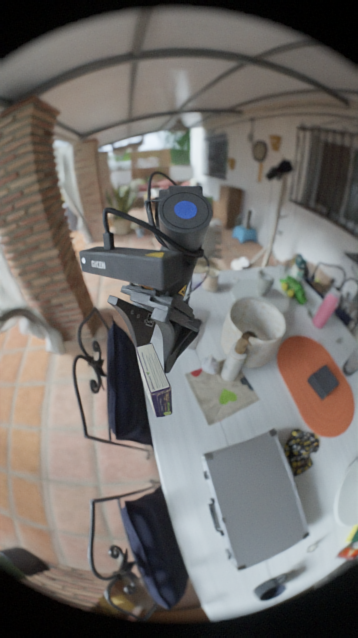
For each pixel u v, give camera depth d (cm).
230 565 15.4
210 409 53.1
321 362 60.4
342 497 19.7
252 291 84.2
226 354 65.7
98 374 54.1
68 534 48.2
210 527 26.9
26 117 39.9
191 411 52.9
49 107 49.9
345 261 127.3
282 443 42.7
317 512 22.1
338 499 19.9
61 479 79.9
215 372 60.0
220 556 18.7
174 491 35.6
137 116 198.5
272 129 179.2
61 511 61.3
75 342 166.7
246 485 31.3
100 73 47.7
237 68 52.6
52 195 97.8
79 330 51.0
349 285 127.8
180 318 21.6
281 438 43.9
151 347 27.5
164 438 47.0
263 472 33.1
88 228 315.9
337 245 162.9
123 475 89.4
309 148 139.7
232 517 25.3
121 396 52.8
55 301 133.4
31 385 130.0
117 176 520.2
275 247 285.7
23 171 64.2
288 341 69.0
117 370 58.6
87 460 93.9
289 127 147.5
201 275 100.5
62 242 117.8
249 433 46.6
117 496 32.9
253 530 21.3
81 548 41.5
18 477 70.2
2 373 133.7
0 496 49.9
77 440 103.4
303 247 222.6
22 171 63.9
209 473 34.7
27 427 102.7
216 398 55.6
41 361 148.8
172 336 22.2
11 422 102.0
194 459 42.3
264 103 146.7
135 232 363.6
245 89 103.9
